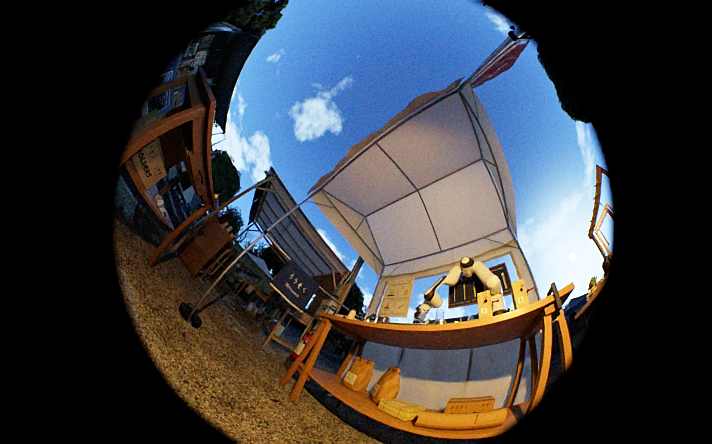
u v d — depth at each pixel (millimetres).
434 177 1473
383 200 1878
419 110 875
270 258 18137
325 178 1541
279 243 3635
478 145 997
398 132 1079
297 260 3601
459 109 770
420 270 1699
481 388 261
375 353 1054
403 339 681
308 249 2974
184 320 254
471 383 346
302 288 1134
